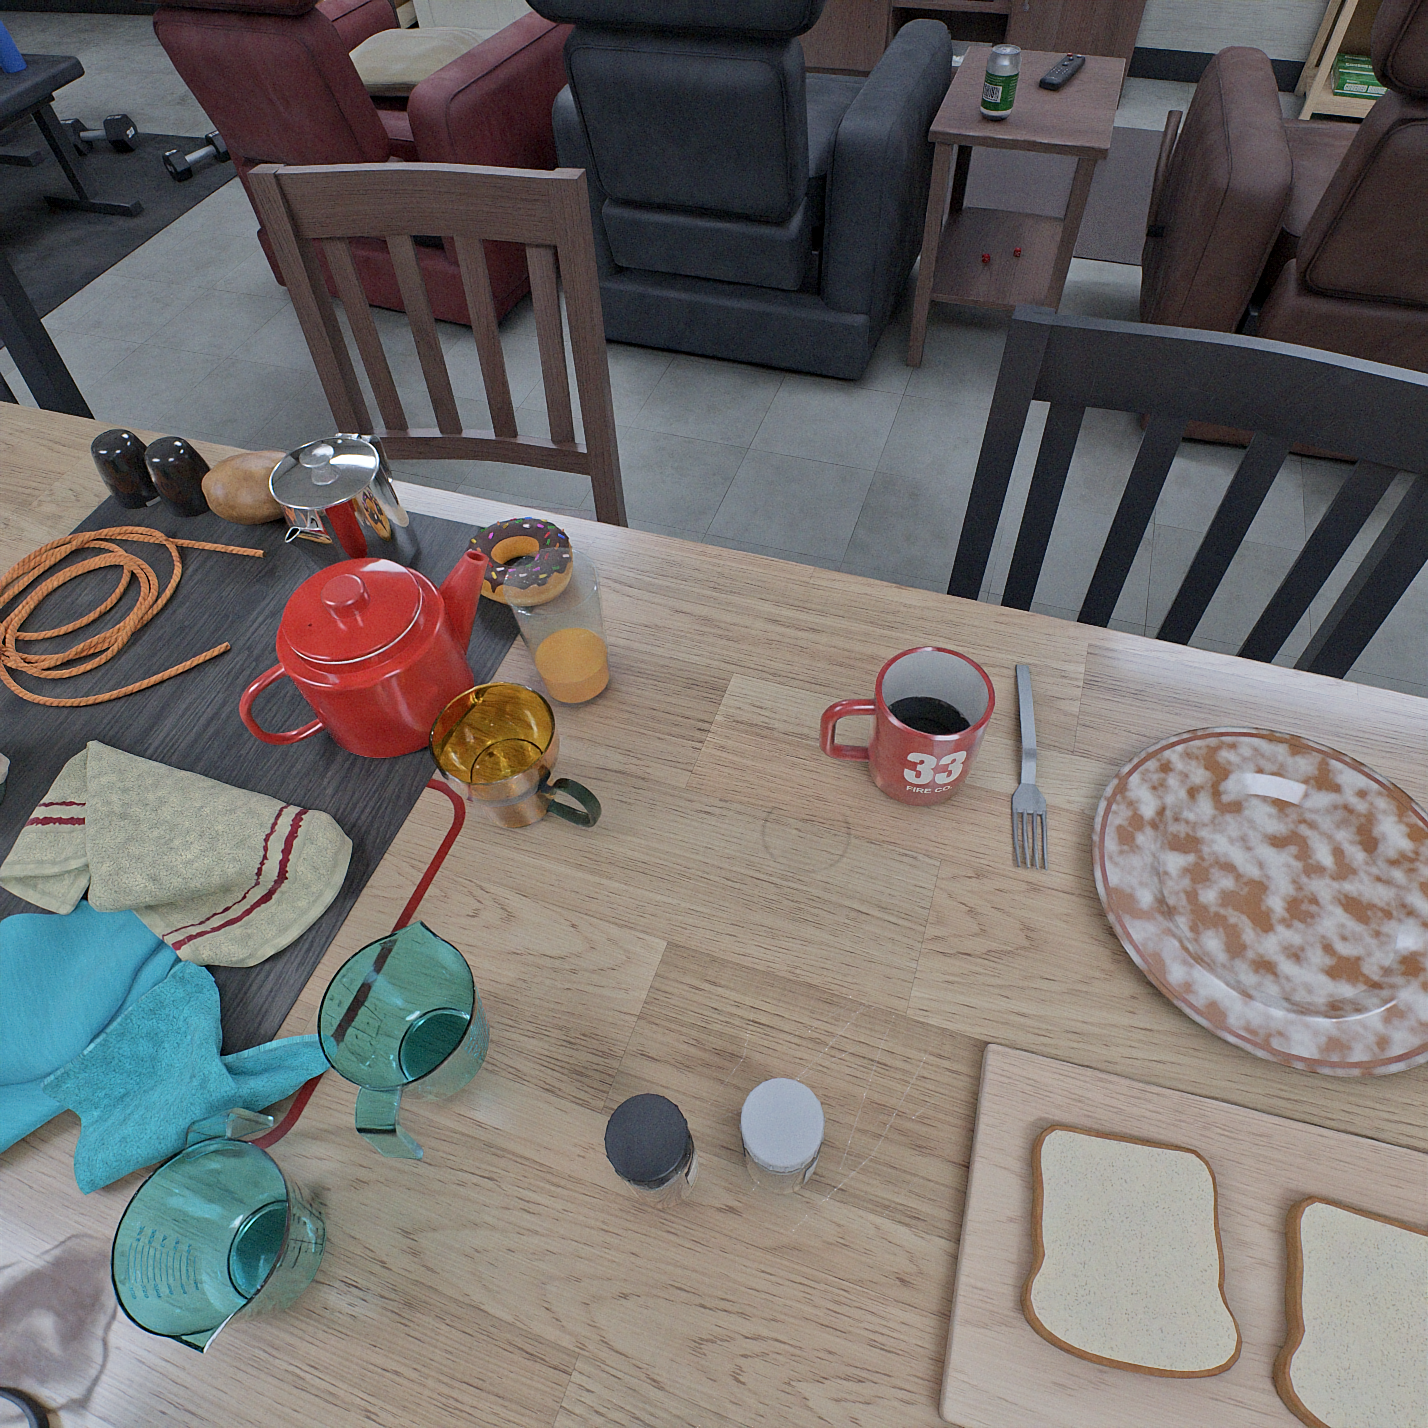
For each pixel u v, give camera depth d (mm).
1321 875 628
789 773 705
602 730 738
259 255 2828
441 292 2391
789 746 720
